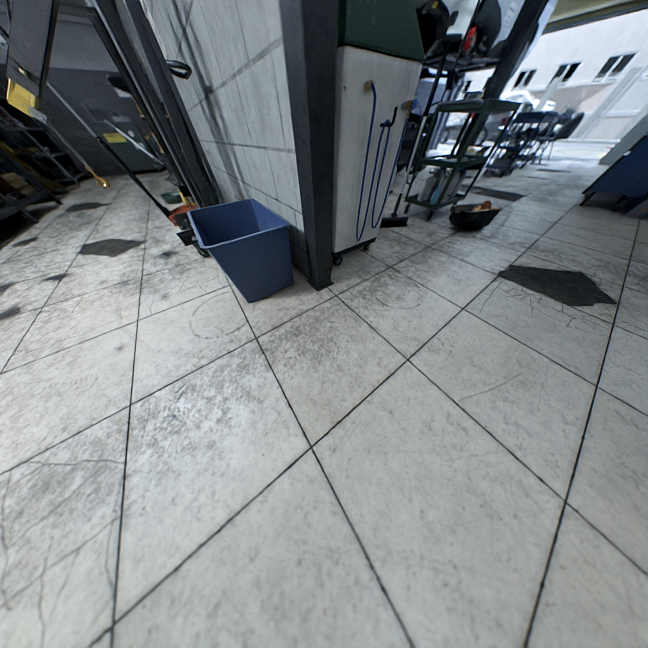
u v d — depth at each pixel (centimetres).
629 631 33.8
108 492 48.8
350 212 97.1
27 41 66.3
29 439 57.7
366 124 69.8
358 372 71.9
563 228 165.4
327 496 47.7
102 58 348.2
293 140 58.8
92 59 343.2
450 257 132.2
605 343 78.6
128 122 380.4
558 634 33.8
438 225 174.7
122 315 97.0
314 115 48.2
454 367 72.4
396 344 80.6
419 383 68.2
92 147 407.1
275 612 36.1
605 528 42.6
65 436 58.1
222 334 86.5
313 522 44.5
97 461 53.5
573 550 40.6
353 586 38.0
